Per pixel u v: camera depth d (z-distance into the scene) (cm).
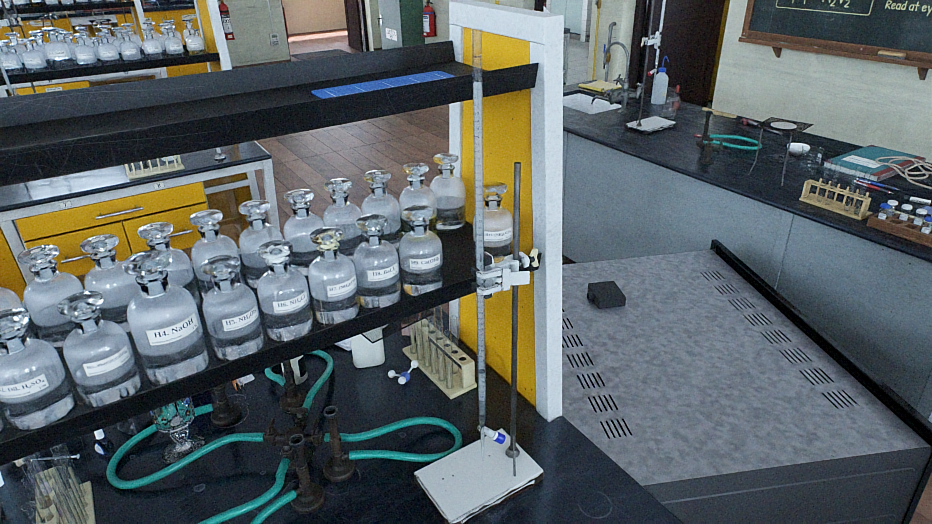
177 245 275.0
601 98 321.9
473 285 96.2
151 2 711.7
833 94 403.3
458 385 138.2
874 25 373.0
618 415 157.9
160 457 123.6
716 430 152.8
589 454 121.3
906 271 195.8
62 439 80.6
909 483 152.4
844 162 247.7
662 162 260.1
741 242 242.3
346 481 116.9
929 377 198.4
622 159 283.1
